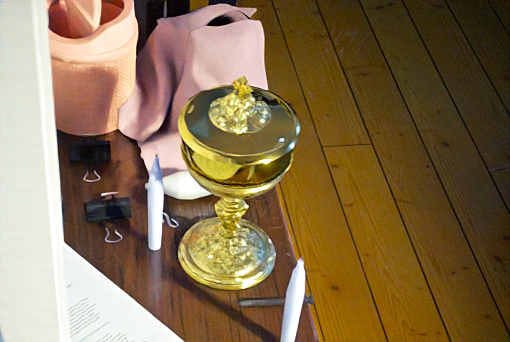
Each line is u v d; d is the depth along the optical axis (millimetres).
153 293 1090
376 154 2764
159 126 1263
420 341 2299
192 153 981
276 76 2994
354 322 2332
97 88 1219
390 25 3211
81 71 1197
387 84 2988
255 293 1096
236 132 971
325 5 3278
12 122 396
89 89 1218
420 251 2503
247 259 1107
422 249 2508
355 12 3256
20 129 399
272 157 966
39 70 380
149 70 1321
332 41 3134
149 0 1319
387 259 2479
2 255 449
